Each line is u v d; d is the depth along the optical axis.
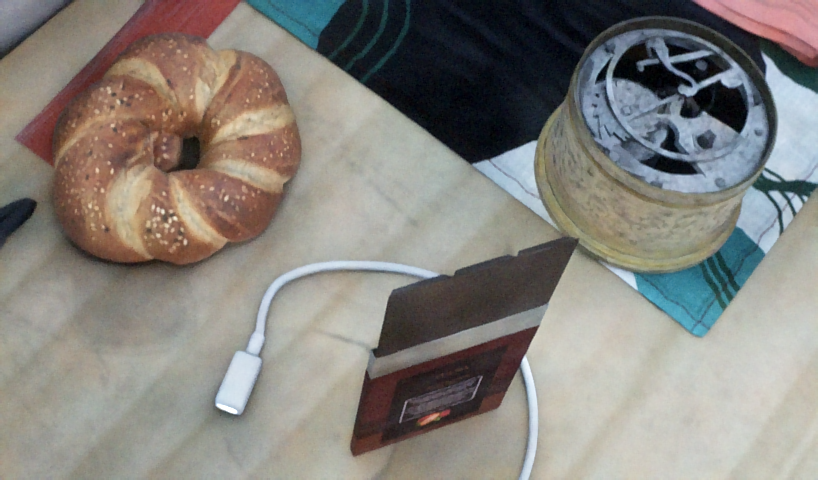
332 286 0.532
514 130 0.573
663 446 0.515
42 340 0.508
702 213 0.509
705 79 0.550
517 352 0.456
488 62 0.587
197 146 0.555
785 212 0.567
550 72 0.589
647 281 0.545
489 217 0.553
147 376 0.506
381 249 0.541
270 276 0.531
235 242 0.536
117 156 0.508
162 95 0.526
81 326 0.513
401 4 0.598
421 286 0.367
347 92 0.575
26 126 0.550
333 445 0.501
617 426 0.517
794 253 0.561
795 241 0.564
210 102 0.528
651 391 0.525
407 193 0.555
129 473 0.488
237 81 0.529
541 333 0.532
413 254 0.542
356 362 0.518
